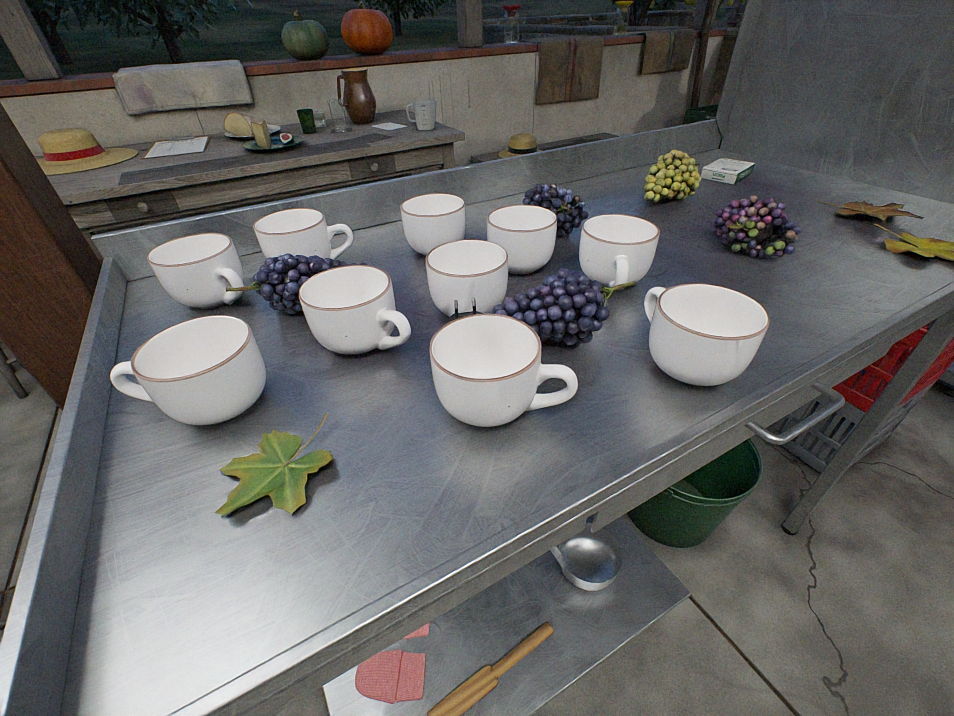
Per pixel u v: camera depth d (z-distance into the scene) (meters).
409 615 0.278
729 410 0.380
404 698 0.783
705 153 1.080
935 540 1.201
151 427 0.410
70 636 0.269
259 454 0.380
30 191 0.618
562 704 0.944
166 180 1.507
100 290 0.538
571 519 0.325
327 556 0.307
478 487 0.348
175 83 1.913
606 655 0.830
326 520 0.329
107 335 0.495
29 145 1.819
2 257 0.620
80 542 0.312
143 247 0.627
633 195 0.861
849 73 0.844
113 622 0.278
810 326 0.503
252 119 1.920
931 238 0.657
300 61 2.117
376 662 0.828
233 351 0.444
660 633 1.044
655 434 0.385
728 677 0.973
